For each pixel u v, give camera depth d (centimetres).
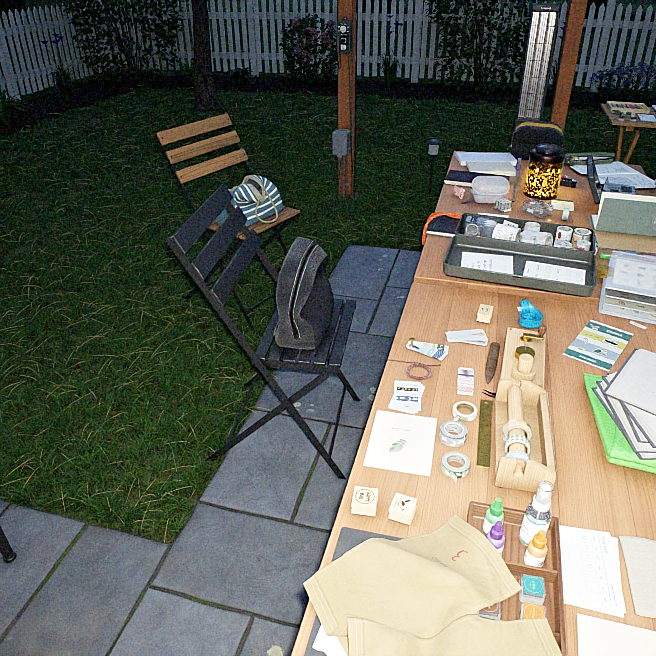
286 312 163.2
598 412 100.5
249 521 175.4
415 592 73.4
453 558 76.2
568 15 333.2
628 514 85.1
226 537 170.5
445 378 113.6
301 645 69.3
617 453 91.3
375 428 101.7
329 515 177.1
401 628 70.1
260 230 249.3
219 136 265.4
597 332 126.8
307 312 173.3
